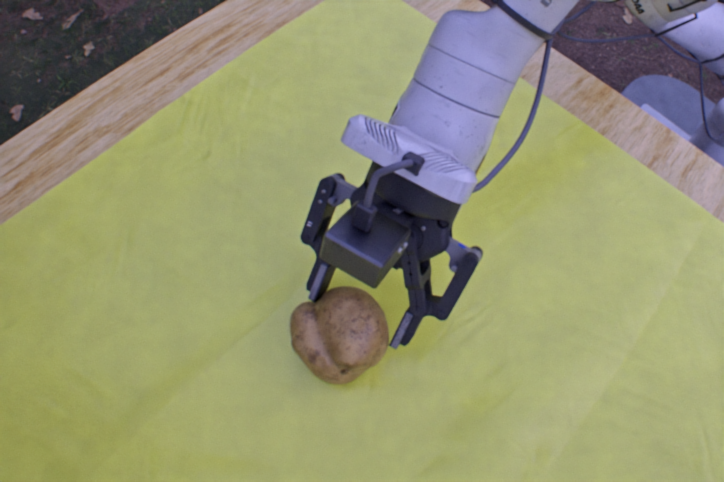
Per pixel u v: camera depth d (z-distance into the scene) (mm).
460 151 364
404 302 471
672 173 591
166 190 499
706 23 676
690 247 538
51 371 388
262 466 377
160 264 456
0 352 388
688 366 465
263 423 396
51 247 447
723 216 566
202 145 532
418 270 395
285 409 405
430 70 362
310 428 399
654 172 588
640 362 463
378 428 407
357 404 415
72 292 427
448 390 430
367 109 585
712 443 426
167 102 558
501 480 385
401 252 349
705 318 494
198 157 523
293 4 666
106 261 449
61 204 472
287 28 640
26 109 1329
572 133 603
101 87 557
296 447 389
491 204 539
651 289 505
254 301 451
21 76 1388
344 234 323
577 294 495
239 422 393
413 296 402
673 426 432
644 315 489
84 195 481
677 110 1222
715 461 417
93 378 391
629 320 484
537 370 445
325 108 579
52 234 454
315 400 412
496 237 519
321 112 575
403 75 619
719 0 710
